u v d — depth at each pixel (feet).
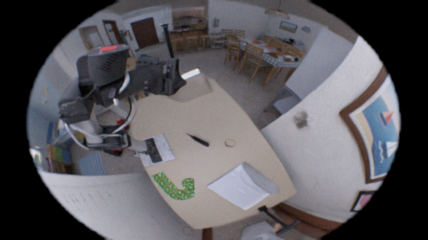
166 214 1.747
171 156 2.001
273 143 2.408
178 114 2.509
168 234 0.823
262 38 8.108
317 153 1.232
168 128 2.340
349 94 0.507
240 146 2.193
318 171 1.219
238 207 1.520
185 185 1.750
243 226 2.389
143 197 1.752
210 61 7.505
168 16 5.315
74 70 0.842
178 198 1.601
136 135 2.228
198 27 5.996
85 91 0.262
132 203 1.238
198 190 1.732
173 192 1.664
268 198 1.598
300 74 2.370
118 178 1.529
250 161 2.042
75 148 3.664
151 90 0.662
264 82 6.007
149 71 0.511
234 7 3.367
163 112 2.528
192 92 1.261
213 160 2.049
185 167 1.961
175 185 1.759
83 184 0.548
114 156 3.936
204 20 8.914
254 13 4.260
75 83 0.218
